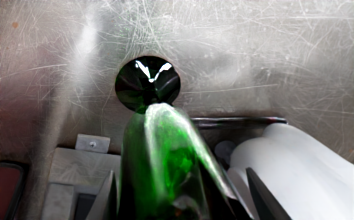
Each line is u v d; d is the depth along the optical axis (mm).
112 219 134
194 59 262
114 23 248
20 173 276
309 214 204
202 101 277
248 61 266
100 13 245
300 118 288
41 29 246
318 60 269
